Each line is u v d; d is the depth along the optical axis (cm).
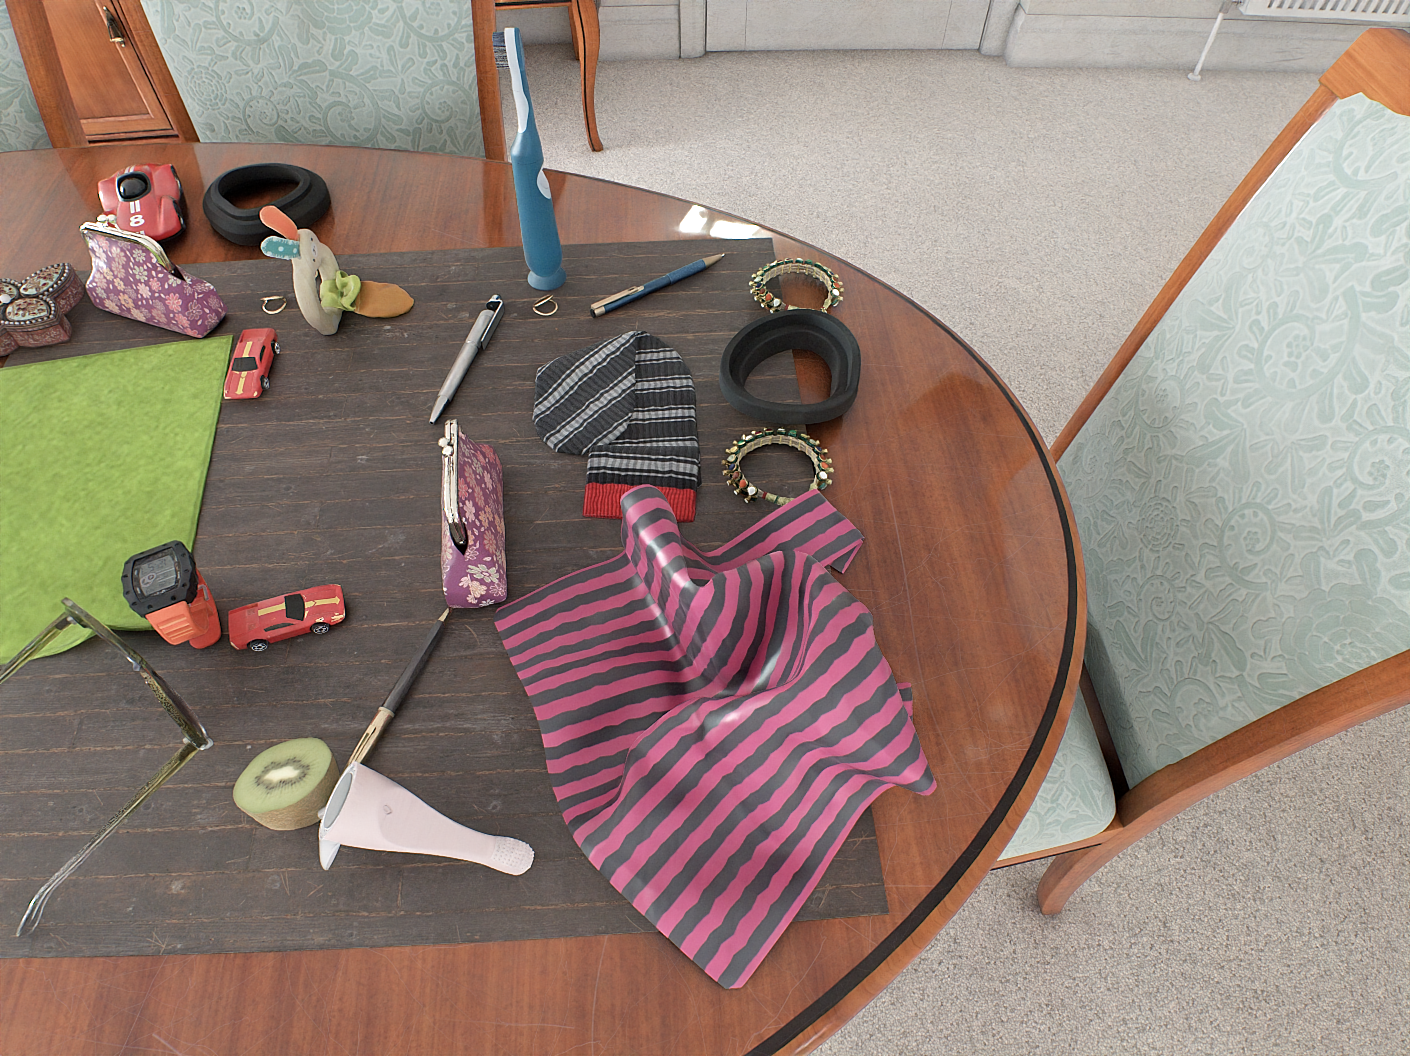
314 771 48.5
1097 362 179.6
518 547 62.0
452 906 48.3
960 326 184.9
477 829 50.8
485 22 99.7
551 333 74.4
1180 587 71.9
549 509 63.9
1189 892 120.0
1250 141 229.8
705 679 55.6
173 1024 44.5
